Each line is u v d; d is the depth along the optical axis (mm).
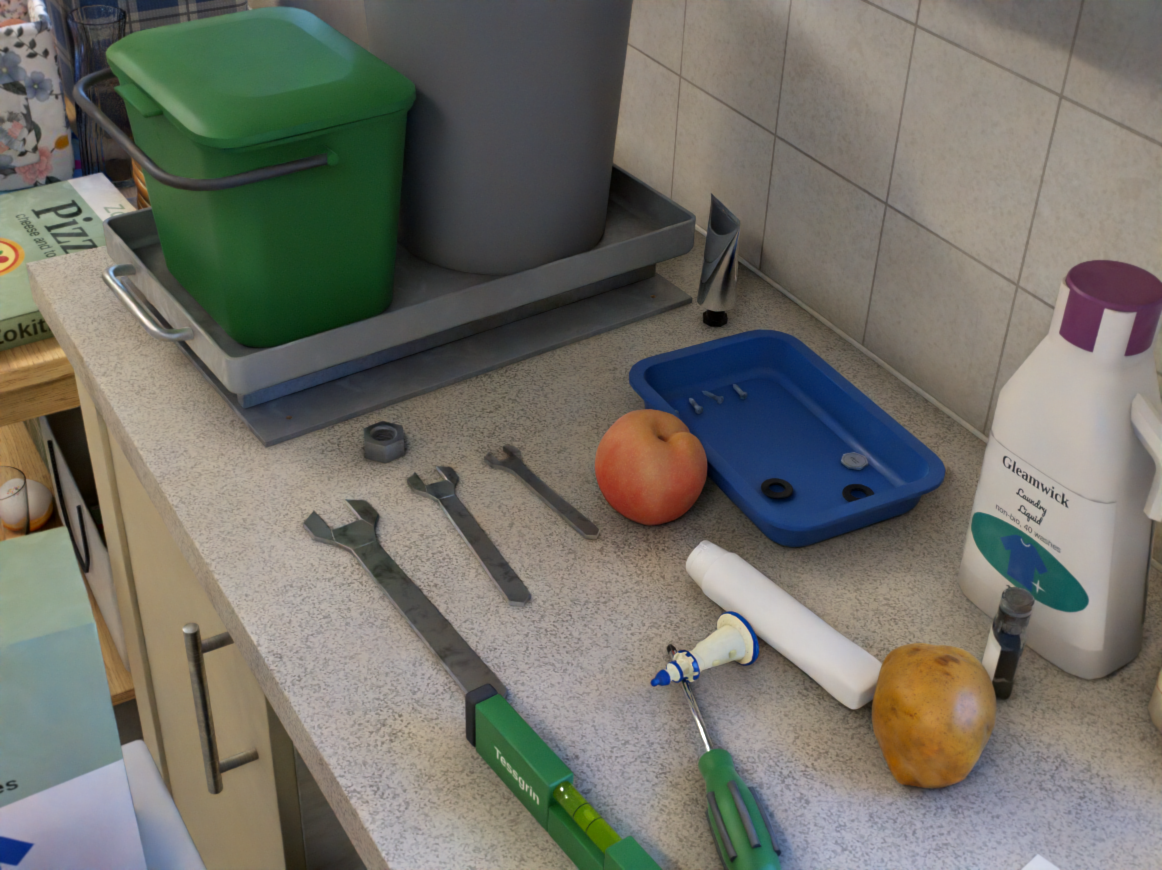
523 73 1192
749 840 831
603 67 1233
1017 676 989
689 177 1475
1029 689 980
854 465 1164
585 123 1250
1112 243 1040
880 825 884
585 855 836
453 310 1228
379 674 971
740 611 1002
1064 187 1063
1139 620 989
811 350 1244
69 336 1290
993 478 988
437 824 873
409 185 1286
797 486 1146
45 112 1786
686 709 955
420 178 1271
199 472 1138
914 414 1234
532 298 1272
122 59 1166
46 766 799
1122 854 872
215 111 1081
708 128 1424
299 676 967
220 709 1319
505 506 1117
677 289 1376
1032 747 938
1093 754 935
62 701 781
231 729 1300
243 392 1148
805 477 1156
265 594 1029
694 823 880
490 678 966
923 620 1030
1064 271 1085
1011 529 987
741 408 1230
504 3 1153
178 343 1274
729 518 1115
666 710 953
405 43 1200
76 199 1741
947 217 1175
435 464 1157
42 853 831
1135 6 970
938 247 1193
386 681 966
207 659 1307
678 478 1064
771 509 1068
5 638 751
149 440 1170
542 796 859
